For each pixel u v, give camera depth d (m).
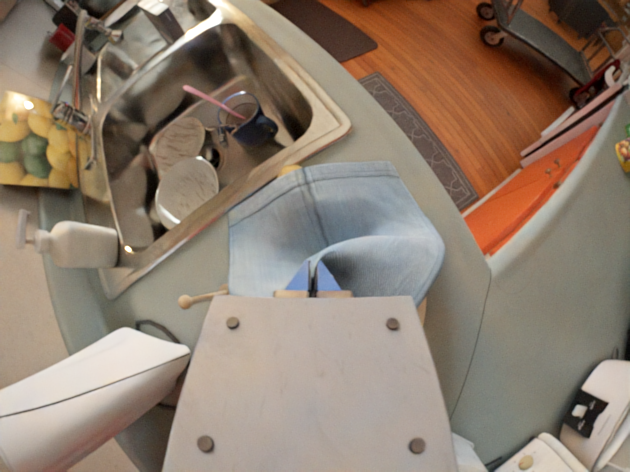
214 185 0.459
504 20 0.812
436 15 1.172
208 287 0.287
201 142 0.477
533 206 0.429
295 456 0.057
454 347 0.242
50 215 0.279
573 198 0.230
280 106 0.459
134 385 0.175
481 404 0.226
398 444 0.058
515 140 1.031
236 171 0.480
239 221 0.285
